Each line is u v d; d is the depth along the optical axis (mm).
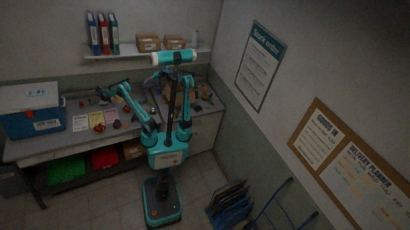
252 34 2209
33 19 1688
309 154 1822
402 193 1268
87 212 2342
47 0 1666
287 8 1793
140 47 2140
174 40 2373
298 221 2065
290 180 1967
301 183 1962
